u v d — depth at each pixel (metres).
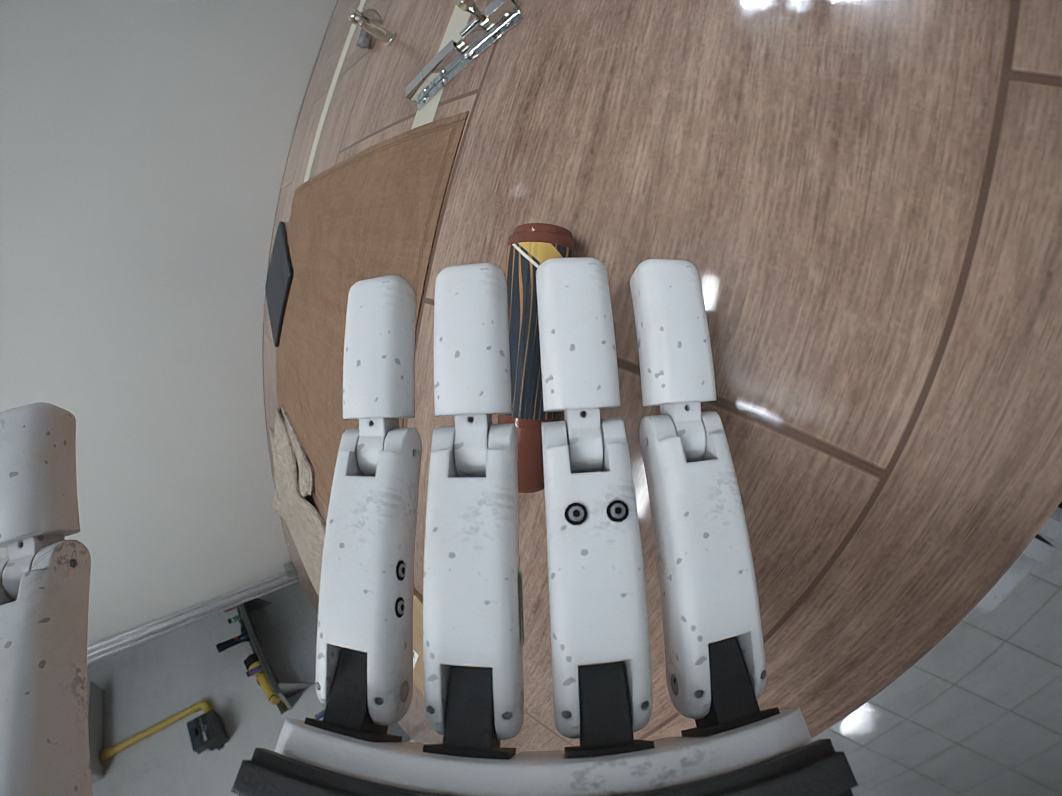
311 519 0.387
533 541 0.149
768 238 0.079
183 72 0.205
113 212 0.217
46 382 0.199
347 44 0.249
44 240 0.160
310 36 0.299
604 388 0.055
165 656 0.527
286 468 0.412
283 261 0.349
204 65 0.219
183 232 0.309
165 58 0.180
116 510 0.307
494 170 0.137
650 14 0.078
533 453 0.118
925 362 0.054
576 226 0.117
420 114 0.166
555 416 0.120
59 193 0.157
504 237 0.138
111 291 0.249
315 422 0.313
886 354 0.062
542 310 0.058
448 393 0.056
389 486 0.051
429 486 0.052
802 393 0.080
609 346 0.056
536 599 0.153
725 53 0.069
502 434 0.057
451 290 0.057
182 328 0.359
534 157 0.123
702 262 0.093
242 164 0.337
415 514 0.058
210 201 0.323
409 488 0.057
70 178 0.161
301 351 0.322
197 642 0.624
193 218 0.313
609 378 0.055
